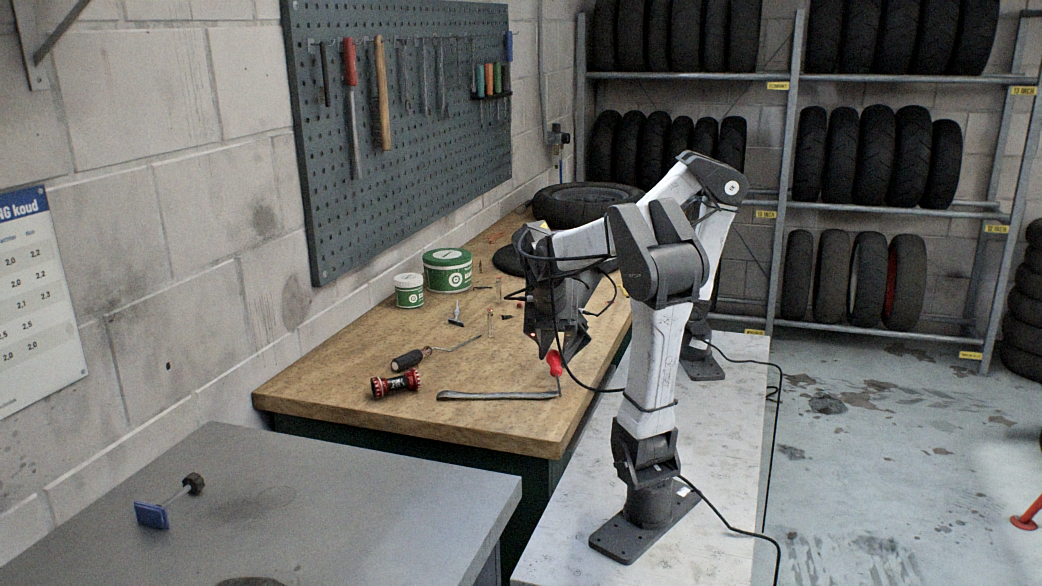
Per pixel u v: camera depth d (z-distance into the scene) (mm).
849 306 3798
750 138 3869
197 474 1162
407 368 1586
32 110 994
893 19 3059
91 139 1088
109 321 1150
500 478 1195
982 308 3777
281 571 995
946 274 3780
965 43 3015
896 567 2233
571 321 1255
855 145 3295
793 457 2817
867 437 2940
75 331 1087
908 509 2499
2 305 975
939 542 2335
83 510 1126
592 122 4055
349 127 1713
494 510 1116
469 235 2530
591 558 976
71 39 1039
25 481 1035
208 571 996
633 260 891
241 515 1112
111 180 1129
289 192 1558
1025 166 3093
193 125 1280
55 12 1011
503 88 2564
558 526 1040
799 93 3722
